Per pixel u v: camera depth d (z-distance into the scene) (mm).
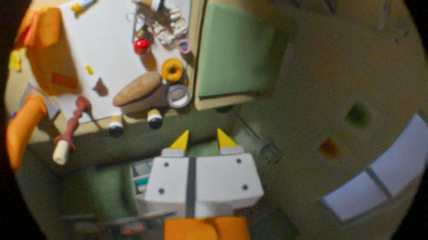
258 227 1194
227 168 117
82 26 207
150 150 1646
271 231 1143
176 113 645
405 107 273
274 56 631
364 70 536
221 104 780
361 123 605
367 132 560
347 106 702
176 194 92
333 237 661
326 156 895
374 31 370
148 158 1630
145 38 360
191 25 415
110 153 1282
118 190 1079
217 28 449
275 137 1465
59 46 183
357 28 485
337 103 785
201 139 2104
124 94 380
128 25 301
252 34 540
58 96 253
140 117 542
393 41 255
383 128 443
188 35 433
